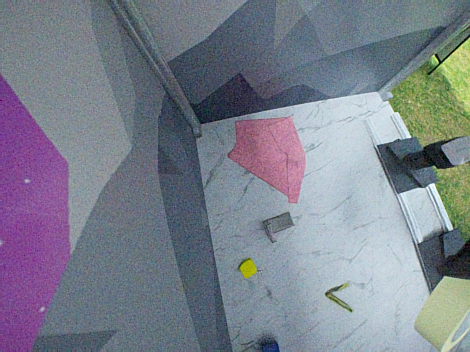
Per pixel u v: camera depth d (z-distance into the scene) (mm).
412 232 418
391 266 404
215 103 441
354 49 347
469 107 1460
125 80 183
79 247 94
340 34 303
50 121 90
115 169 143
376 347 355
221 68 332
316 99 531
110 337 96
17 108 73
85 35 128
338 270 407
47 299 69
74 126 108
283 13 247
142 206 171
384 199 452
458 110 1449
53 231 81
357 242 424
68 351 71
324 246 423
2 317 52
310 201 456
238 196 463
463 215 1178
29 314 61
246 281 406
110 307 104
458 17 286
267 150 483
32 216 73
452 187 1242
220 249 427
